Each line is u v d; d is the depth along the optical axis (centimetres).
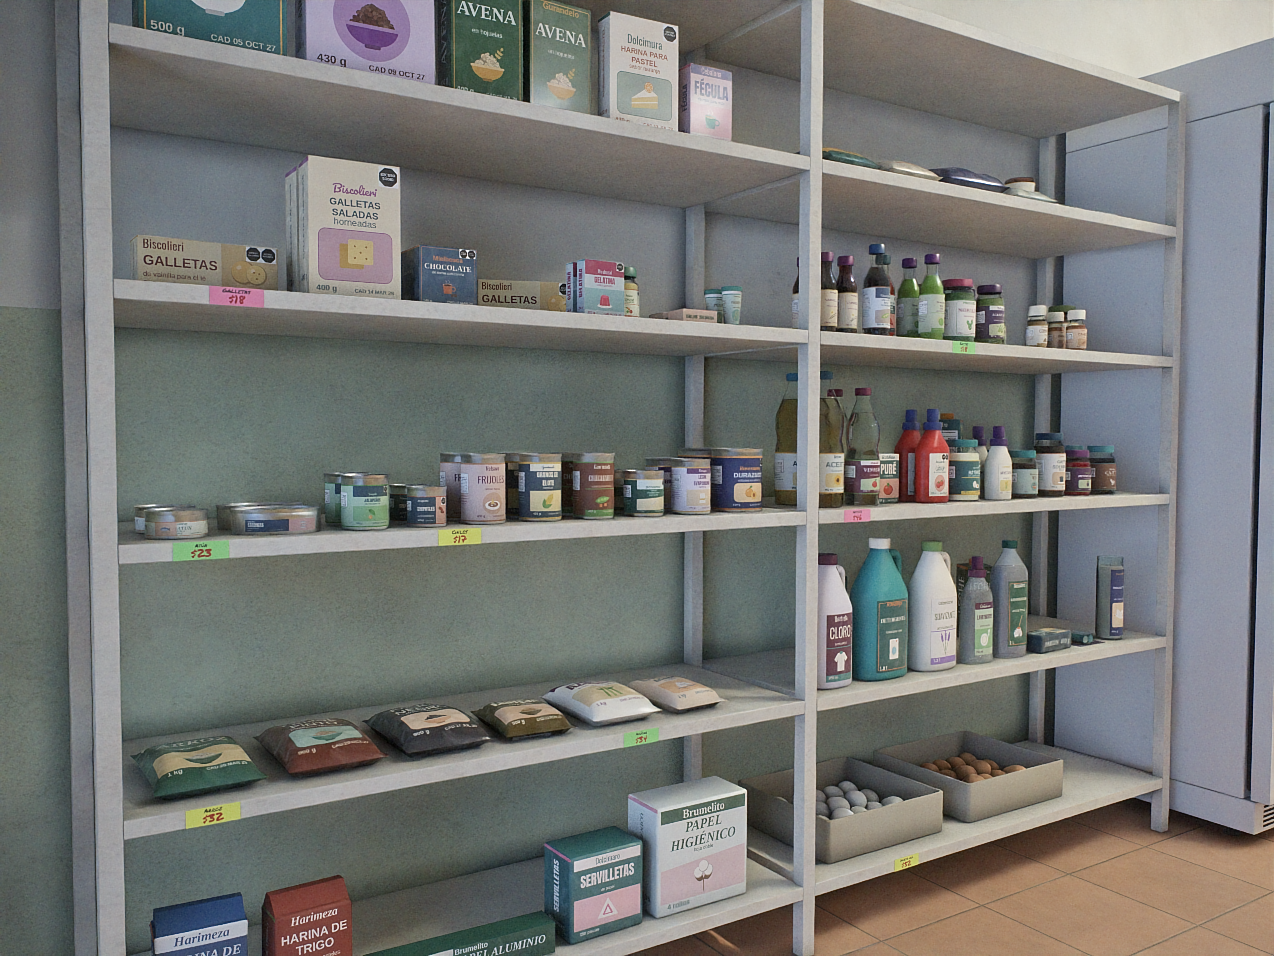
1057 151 300.3
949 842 224.0
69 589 165.3
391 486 169.1
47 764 168.9
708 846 193.2
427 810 204.4
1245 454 257.3
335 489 163.6
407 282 163.5
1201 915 221.0
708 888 193.6
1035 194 238.7
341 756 156.6
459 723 169.2
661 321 179.1
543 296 187.7
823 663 207.9
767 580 248.4
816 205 196.9
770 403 246.8
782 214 235.0
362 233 154.3
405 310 154.7
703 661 234.7
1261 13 355.9
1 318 163.2
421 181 198.9
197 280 148.6
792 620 253.0
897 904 225.9
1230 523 260.7
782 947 206.8
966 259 281.4
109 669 135.3
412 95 154.1
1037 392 295.0
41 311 166.1
